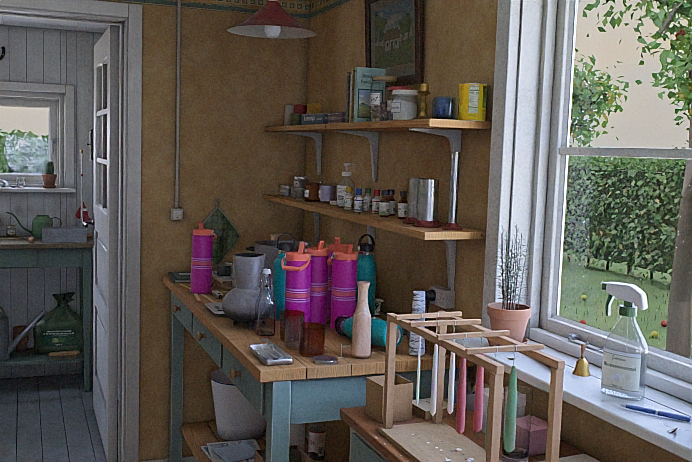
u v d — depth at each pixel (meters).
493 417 1.474
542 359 1.557
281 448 2.104
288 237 3.724
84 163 5.022
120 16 3.348
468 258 2.350
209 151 3.550
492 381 1.474
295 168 3.702
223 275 3.437
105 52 3.687
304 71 3.670
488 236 2.189
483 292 2.214
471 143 2.331
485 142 2.260
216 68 3.524
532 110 2.131
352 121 2.771
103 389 3.939
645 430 1.487
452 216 2.261
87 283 4.696
